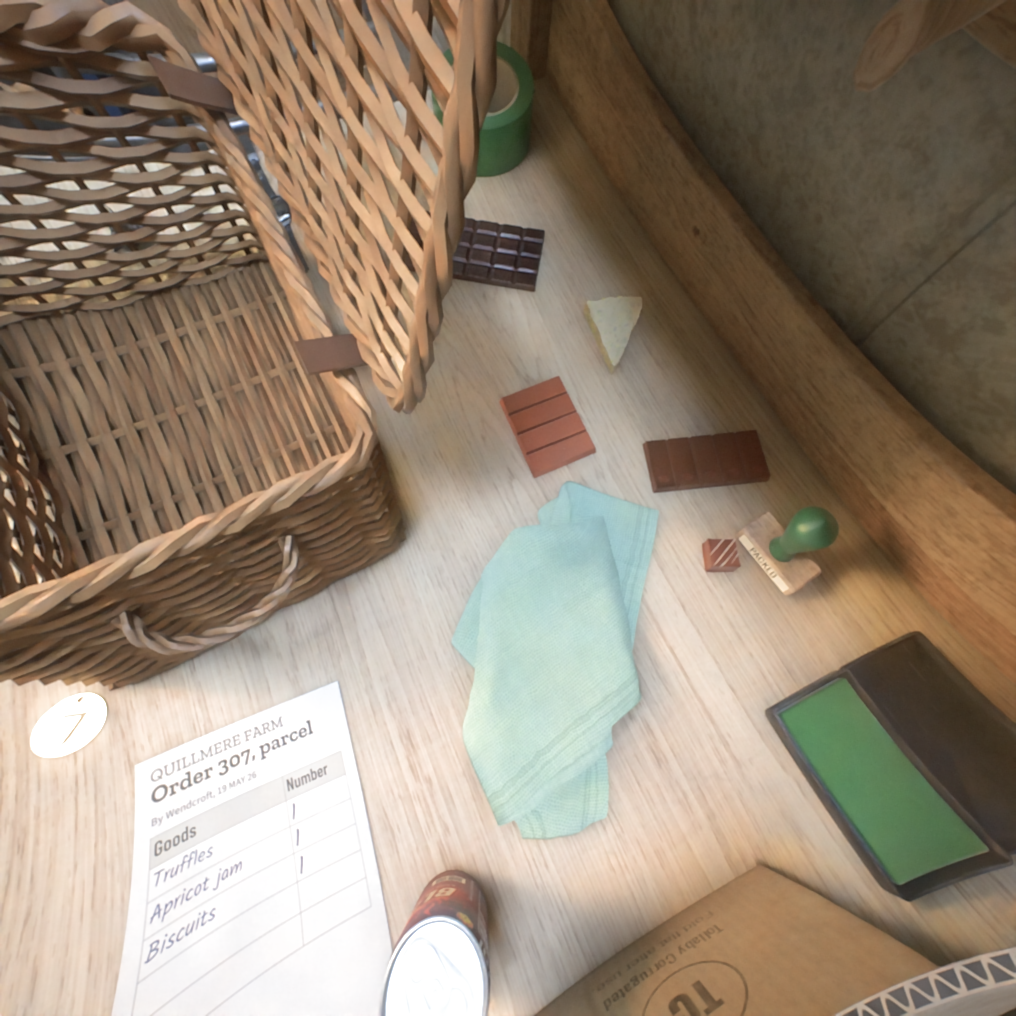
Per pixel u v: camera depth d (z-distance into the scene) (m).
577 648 0.426
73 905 0.391
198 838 0.398
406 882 0.391
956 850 0.401
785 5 0.466
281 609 0.456
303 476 0.316
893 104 0.419
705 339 0.565
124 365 0.535
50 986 0.381
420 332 0.260
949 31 0.298
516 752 0.402
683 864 0.400
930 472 0.424
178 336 0.536
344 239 0.313
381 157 0.254
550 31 0.656
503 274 0.580
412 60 0.207
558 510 0.461
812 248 0.487
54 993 0.380
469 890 0.350
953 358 0.429
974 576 0.432
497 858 0.397
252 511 0.309
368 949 0.377
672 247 0.579
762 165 0.505
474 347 0.555
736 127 0.518
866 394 0.441
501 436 0.520
